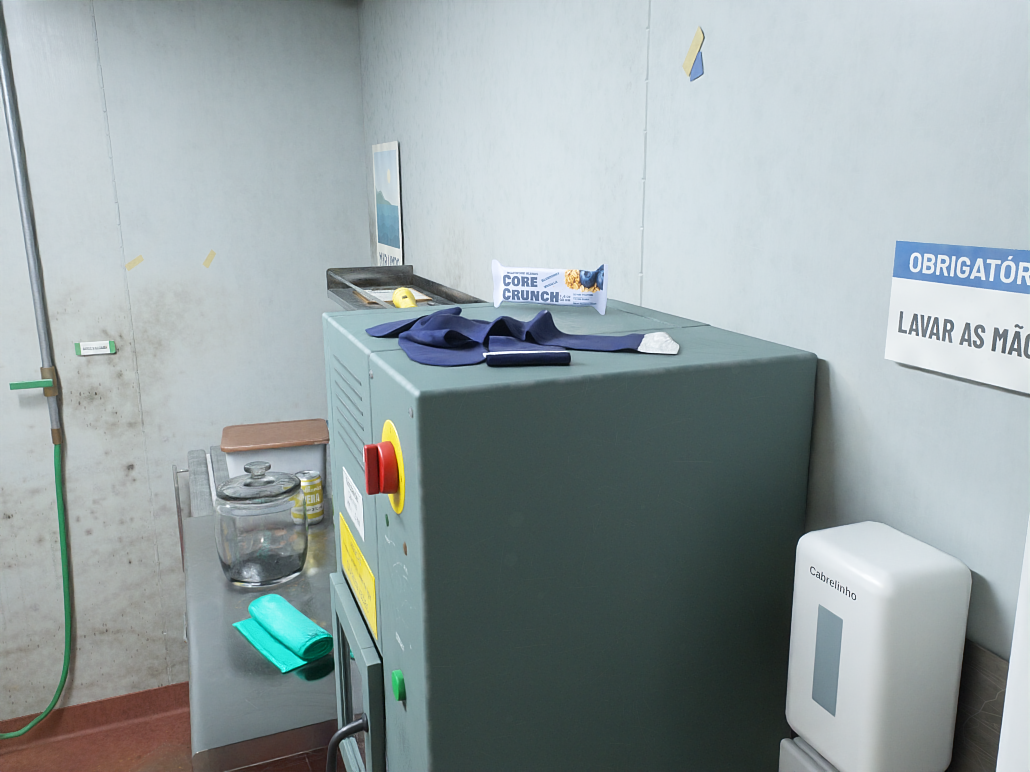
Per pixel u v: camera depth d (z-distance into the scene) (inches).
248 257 100.74
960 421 26.98
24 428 95.94
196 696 51.58
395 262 92.84
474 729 29.95
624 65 44.20
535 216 56.83
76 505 99.64
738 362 30.86
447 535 27.94
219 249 99.38
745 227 36.09
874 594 25.65
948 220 26.72
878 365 29.91
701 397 30.51
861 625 26.22
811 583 28.17
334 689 52.10
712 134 37.67
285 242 101.92
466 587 28.62
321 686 52.42
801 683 29.16
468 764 30.16
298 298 103.88
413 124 82.28
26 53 88.66
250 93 97.09
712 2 36.88
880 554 26.94
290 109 98.98
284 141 99.47
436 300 75.53
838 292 31.39
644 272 44.19
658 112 41.59
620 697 32.06
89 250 94.52
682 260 40.77
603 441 29.39
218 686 52.56
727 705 34.16
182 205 96.97
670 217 41.42
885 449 29.97
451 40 69.42
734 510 32.18
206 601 63.10
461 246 72.03
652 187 42.71
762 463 32.19
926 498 28.51
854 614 26.45
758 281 35.61
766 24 33.77
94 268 95.08
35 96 89.72
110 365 97.78
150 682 107.32
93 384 97.56
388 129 91.61
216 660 55.38
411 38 80.17
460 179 70.63
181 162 96.02
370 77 97.01
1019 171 24.41
